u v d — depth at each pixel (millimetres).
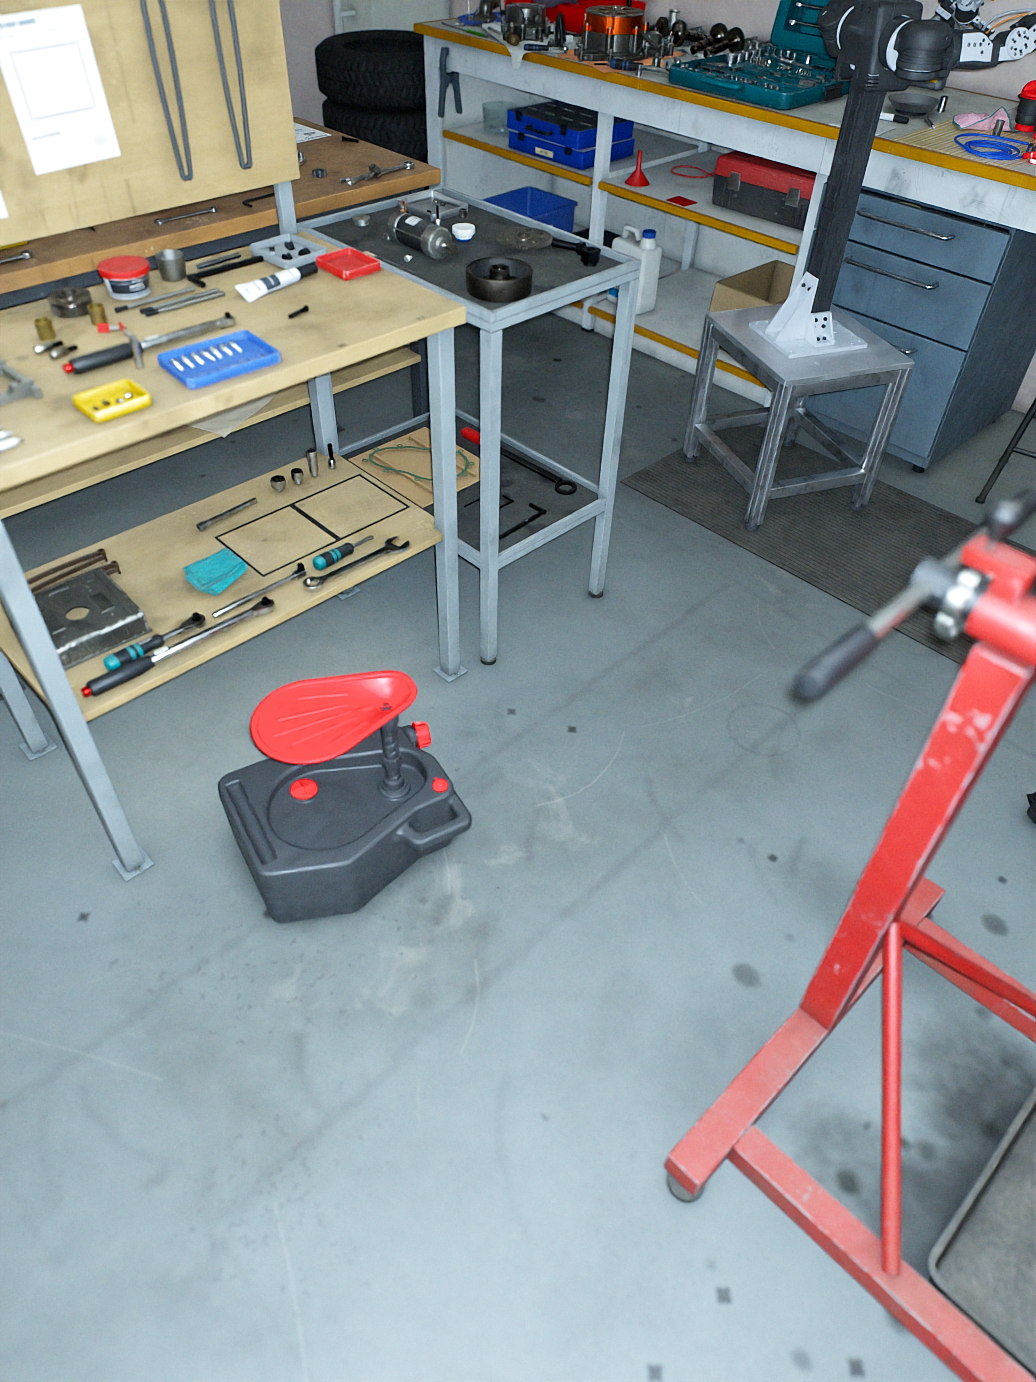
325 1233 1416
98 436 1324
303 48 4255
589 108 3232
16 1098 1545
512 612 2481
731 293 3268
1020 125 2664
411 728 1946
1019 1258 1417
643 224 4082
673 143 3733
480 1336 1329
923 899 1727
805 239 2920
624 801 2033
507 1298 1363
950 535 2792
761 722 2216
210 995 1685
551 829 1973
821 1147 1527
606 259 1972
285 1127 1525
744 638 2433
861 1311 1364
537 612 2484
